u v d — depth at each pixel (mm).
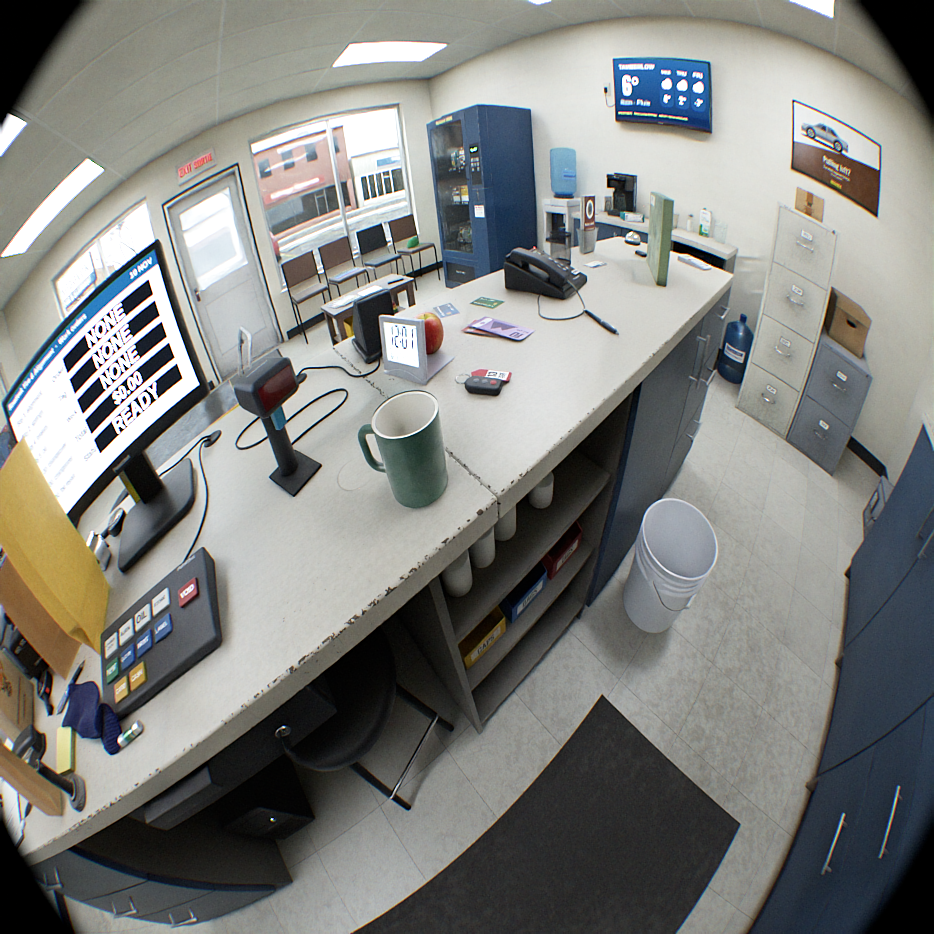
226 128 2150
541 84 2388
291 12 966
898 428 1013
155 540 413
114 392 339
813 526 1242
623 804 773
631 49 1567
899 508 565
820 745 598
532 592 871
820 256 1019
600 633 1197
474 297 903
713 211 1882
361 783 919
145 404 391
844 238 1007
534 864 703
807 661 845
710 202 1864
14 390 153
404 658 1230
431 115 3666
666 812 714
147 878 188
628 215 2151
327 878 679
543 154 2871
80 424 294
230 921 457
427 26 1771
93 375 299
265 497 461
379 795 892
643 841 673
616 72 1753
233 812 553
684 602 1000
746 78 1017
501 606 878
